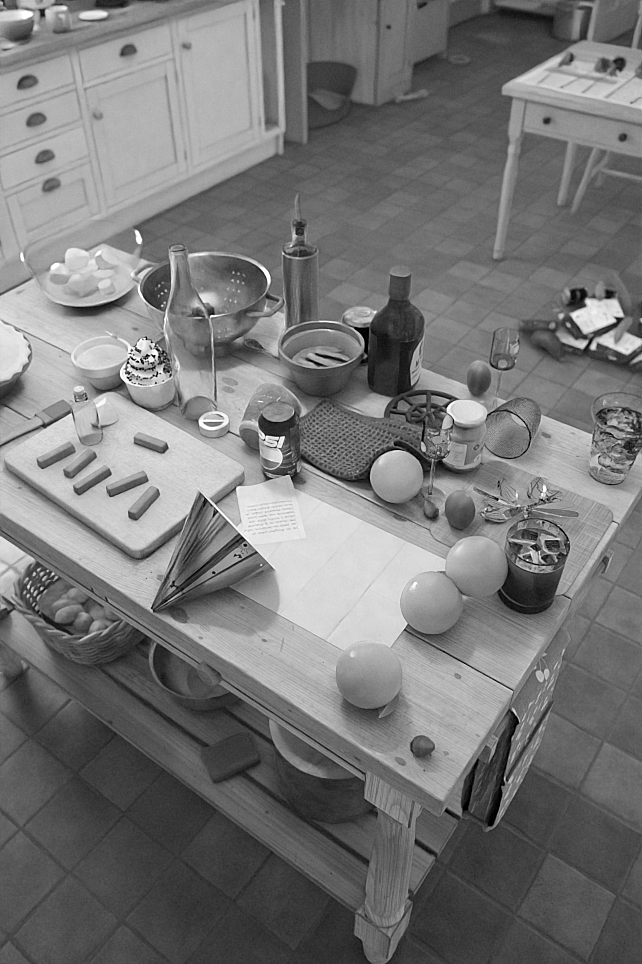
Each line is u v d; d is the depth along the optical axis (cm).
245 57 402.8
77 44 317.8
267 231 387.6
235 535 101.2
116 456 127.1
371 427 133.5
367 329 143.2
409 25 508.5
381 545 115.7
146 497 118.0
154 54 355.3
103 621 180.3
